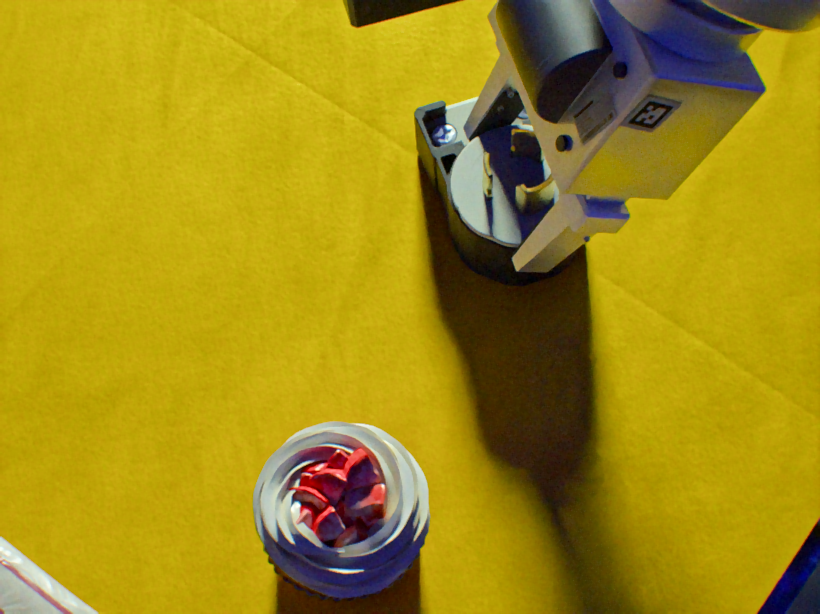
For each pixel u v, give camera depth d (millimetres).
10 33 630
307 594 485
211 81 611
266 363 552
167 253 576
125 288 570
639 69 428
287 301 563
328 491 479
